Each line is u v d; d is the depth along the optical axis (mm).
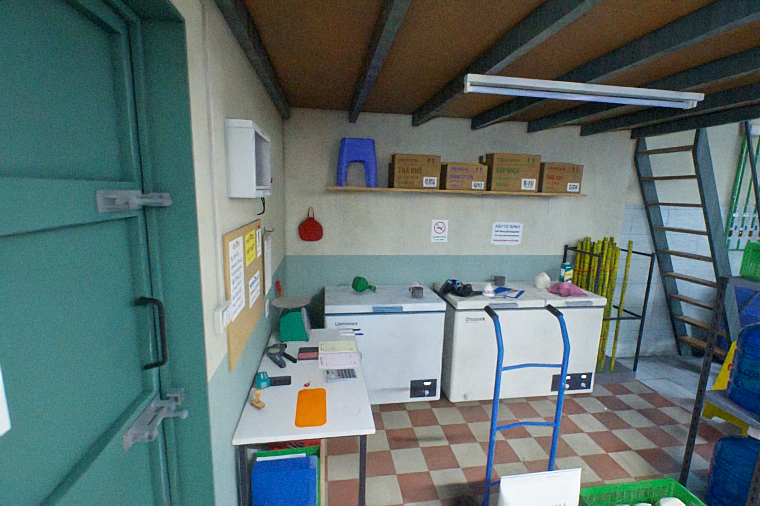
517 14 1264
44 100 607
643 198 3421
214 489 1075
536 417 2687
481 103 2522
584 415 2726
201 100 962
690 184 3497
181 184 903
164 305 949
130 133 827
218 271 1095
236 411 1344
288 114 2746
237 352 1310
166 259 929
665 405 2889
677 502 1691
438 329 2668
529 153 2990
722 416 2662
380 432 2468
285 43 1575
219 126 1127
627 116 2717
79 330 693
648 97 1820
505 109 2471
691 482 2109
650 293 3652
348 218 3029
